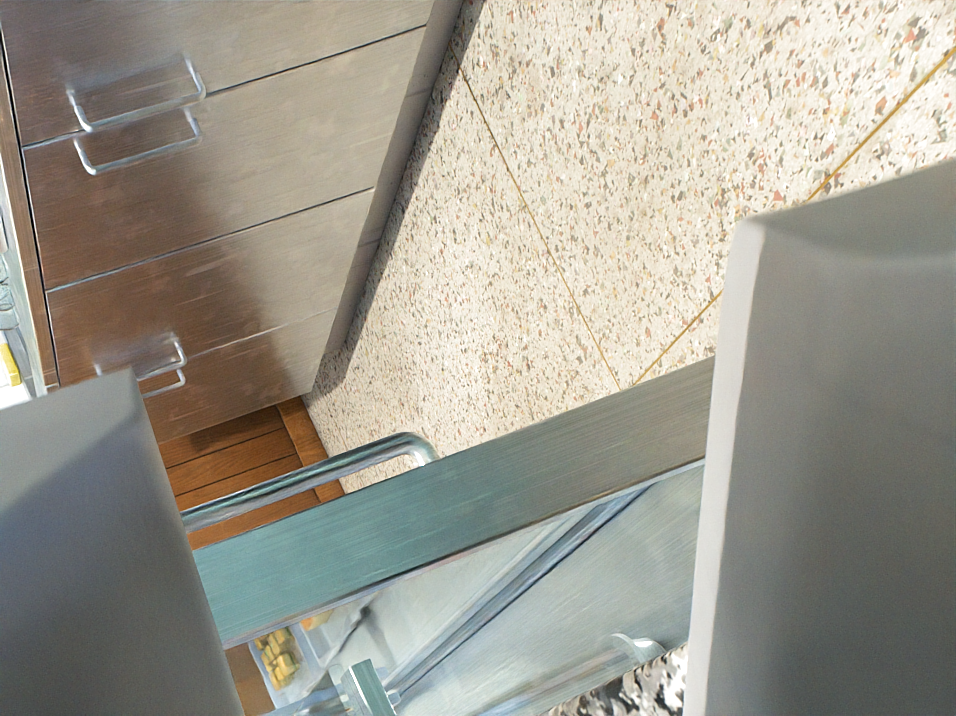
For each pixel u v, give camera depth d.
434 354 2.249
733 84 1.310
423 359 2.306
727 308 0.063
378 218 2.218
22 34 1.352
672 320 1.528
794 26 1.228
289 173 1.824
